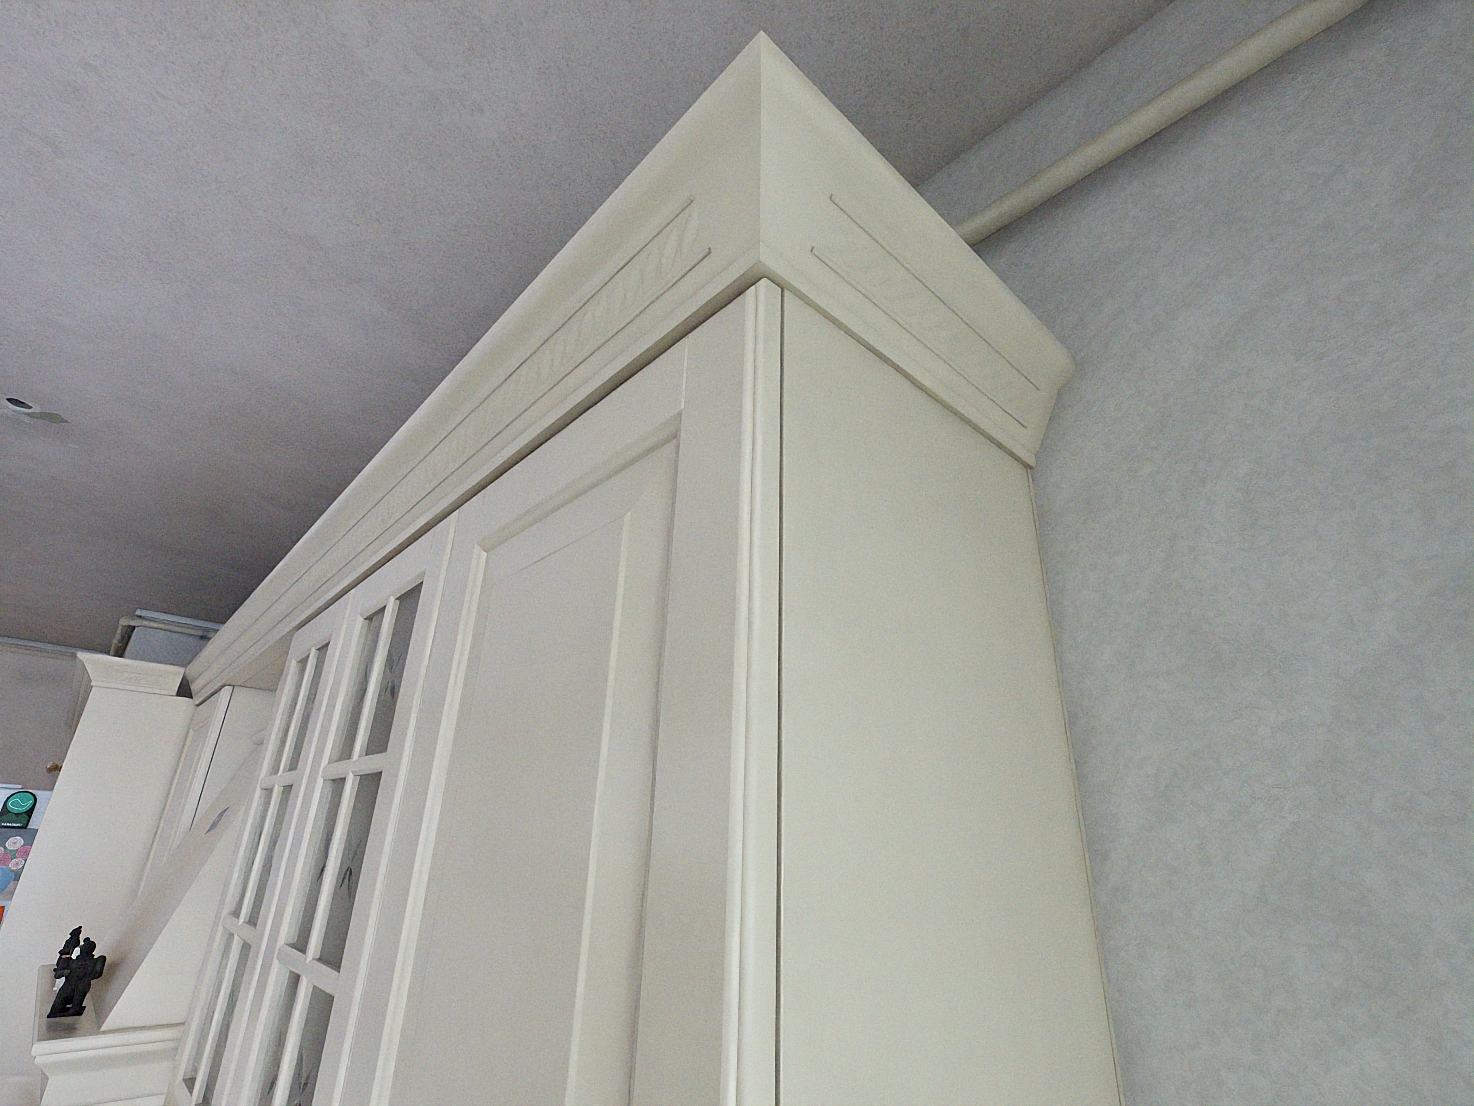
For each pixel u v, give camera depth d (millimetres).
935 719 418
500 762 486
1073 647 557
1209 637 489
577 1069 338
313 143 822
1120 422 581
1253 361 519
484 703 534
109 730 1872
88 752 1833
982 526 533
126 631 2734
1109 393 596
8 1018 1616
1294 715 442
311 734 902
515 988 393
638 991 322
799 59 720
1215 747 468
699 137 422
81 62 739
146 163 852
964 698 447
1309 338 496
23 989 1644
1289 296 513
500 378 627
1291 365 500
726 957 285
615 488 488
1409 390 446
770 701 329
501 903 430
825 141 421
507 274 1008
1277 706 450
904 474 472
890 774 374
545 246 958
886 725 383
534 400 594
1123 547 551
